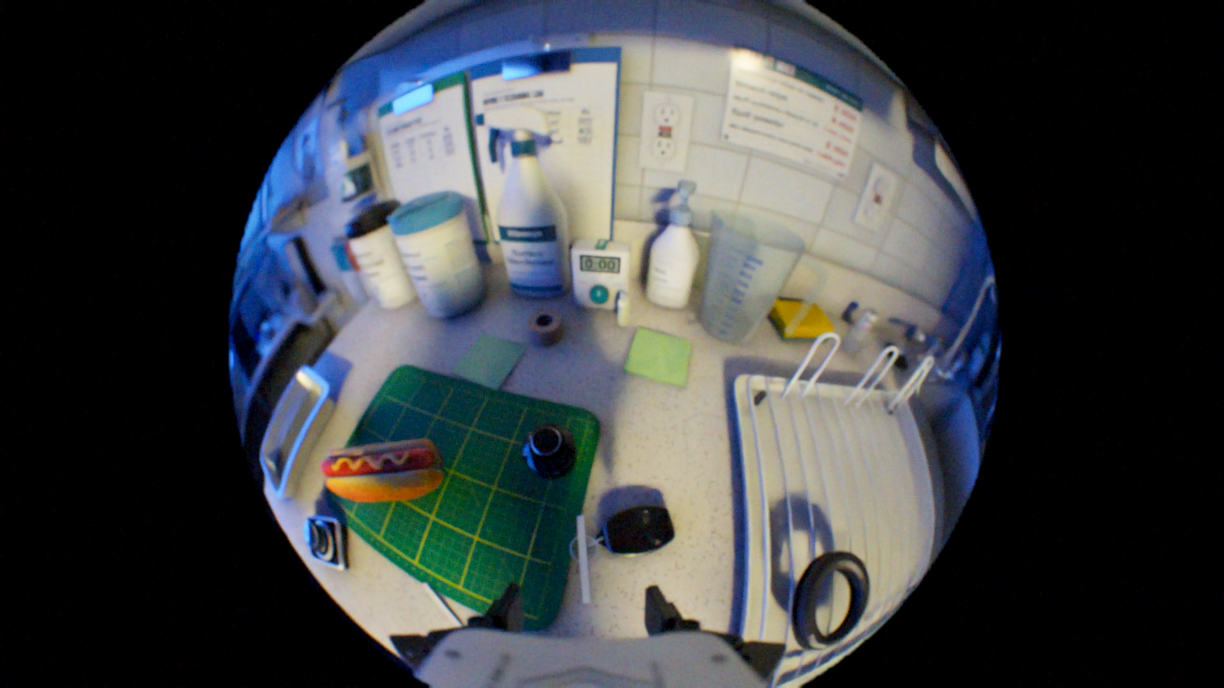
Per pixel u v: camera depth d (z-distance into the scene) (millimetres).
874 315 359
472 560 168
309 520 122
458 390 287
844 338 389
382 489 165
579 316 390
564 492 220
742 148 301
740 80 230
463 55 227
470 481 217
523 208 314
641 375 317
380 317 374
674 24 189
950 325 339
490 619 74
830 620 98
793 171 302
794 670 73
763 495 195
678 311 408
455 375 305
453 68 236
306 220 458
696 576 173
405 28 111
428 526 180
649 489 229
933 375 326
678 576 174
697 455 253
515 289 413
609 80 250
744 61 207
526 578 165
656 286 392
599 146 318
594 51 222
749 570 160
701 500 221
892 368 336
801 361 346
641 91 271
